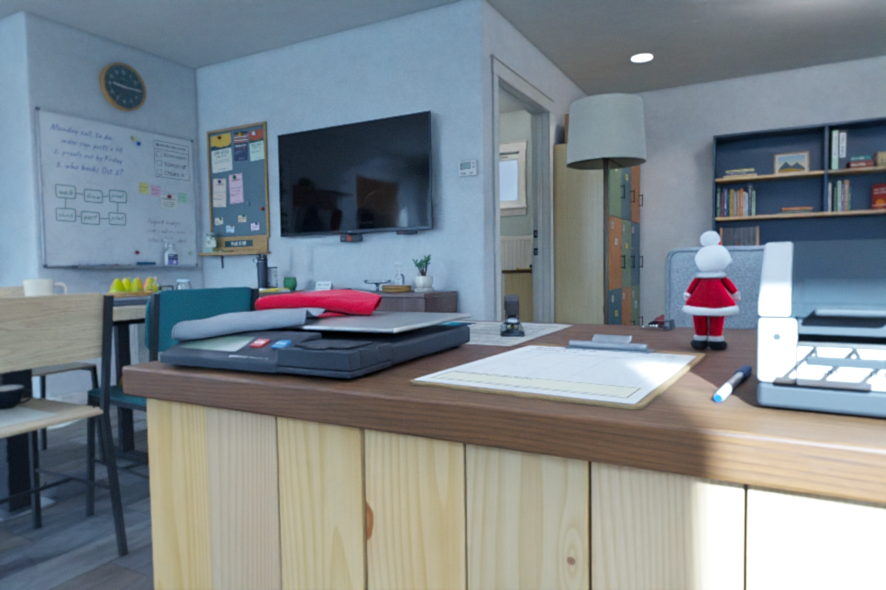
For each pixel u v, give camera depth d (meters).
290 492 0.629
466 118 3.536
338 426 0.593
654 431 0.427
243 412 0.657
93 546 1.870
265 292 3.822
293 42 4.114
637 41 4.198
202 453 0.698
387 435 0.569
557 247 4.644
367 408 0.549
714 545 0.434
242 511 0.665
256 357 0.652
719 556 0.433
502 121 6.107
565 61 4.587
